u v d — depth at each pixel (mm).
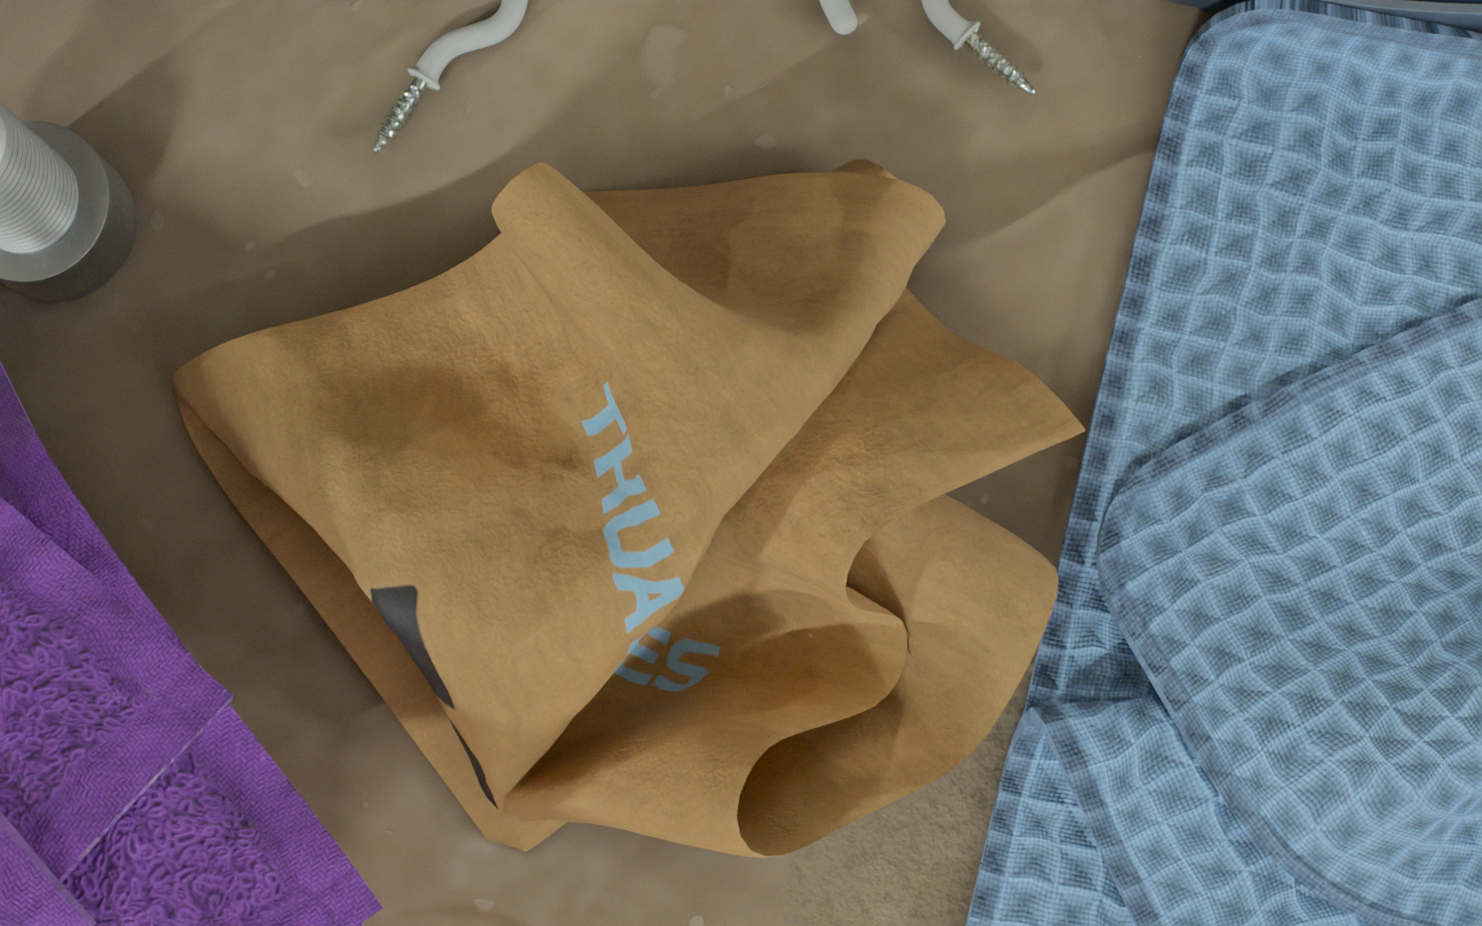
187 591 430
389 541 379
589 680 388
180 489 432
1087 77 442
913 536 392
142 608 378
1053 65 442
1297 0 424
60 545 379
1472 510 424
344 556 389
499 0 443
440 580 377
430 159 439
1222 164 435
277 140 440
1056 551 431
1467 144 437
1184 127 436
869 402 390
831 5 437
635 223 425
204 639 429
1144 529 423
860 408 389
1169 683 412
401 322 410
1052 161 440
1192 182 435
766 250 409
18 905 357
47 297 431
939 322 419
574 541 382
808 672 410
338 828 425
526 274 395
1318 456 426
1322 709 407
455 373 403
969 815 424
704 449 370
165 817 370
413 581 377
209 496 432
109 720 368
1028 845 418
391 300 412
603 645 380
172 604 429
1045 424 382
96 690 369
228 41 442
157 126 440
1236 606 418
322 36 442
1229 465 426
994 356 398
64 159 416
